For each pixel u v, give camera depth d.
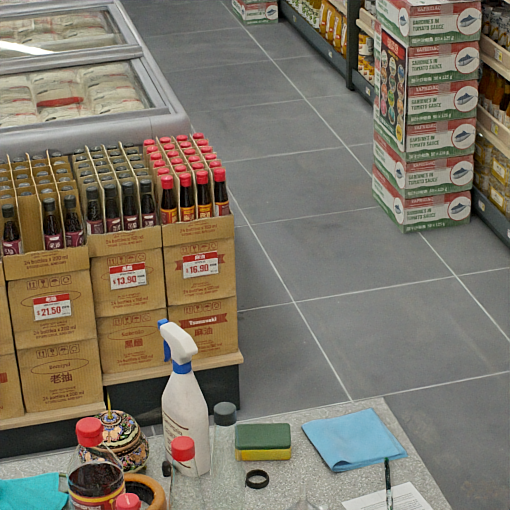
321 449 1.974
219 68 6.251
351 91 5.908
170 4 7.322
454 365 3.753
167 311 3.385
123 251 3.233
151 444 2.019
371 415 2.064
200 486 1.918
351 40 5.775
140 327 3.363
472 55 4.271
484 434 3.432
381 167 4.680
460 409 3.545
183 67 6.280
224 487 1.914
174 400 1.889
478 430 3.450
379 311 4.055
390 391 3.639
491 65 4.318
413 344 3.868
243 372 3.752
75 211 3.171
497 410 3.534
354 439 2.008
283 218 4.690
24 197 3.112
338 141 5.354
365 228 4.599
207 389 3.505
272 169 5.102
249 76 6.131
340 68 6.028
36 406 3.357
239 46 6.564
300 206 4.781
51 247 3.143
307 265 4.351
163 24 6.960
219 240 3.302
